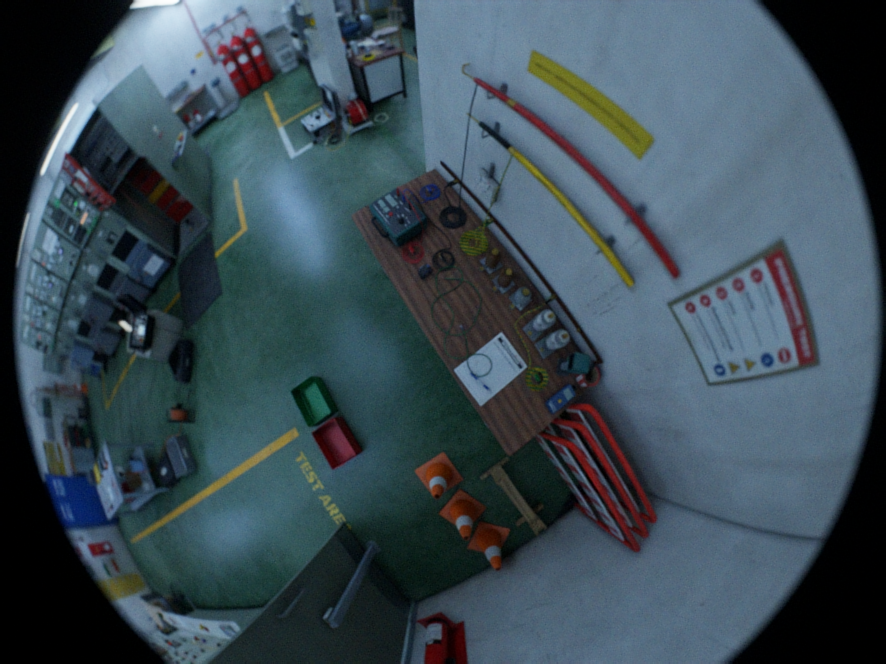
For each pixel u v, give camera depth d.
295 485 1.779
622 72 0.361
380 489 1.809
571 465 1.207
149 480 1.357
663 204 0.504
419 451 1.897
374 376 2.039
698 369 0.616
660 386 0.837
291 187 2.540
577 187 0.751
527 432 1.195
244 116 3.110
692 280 0.527
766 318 0.318
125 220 1.304
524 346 1.301
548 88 0.575
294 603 0.671
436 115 1.167
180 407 1.733
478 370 1.271
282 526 1.657
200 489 1.653
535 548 1.549
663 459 0.977
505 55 0.591
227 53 2.196
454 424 1.953
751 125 0.170
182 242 2.405
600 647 0.430
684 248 0.508
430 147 1.458
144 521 1.287
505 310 1.347
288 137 2.804
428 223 1.474
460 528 1.442
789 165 0.127
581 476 1.142
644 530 0.877
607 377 1.189
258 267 2.282
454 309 1.346
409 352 2.090
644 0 0.164
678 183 0.429
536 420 1.209
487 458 1.885
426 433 1.934
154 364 1.973
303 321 2.145
